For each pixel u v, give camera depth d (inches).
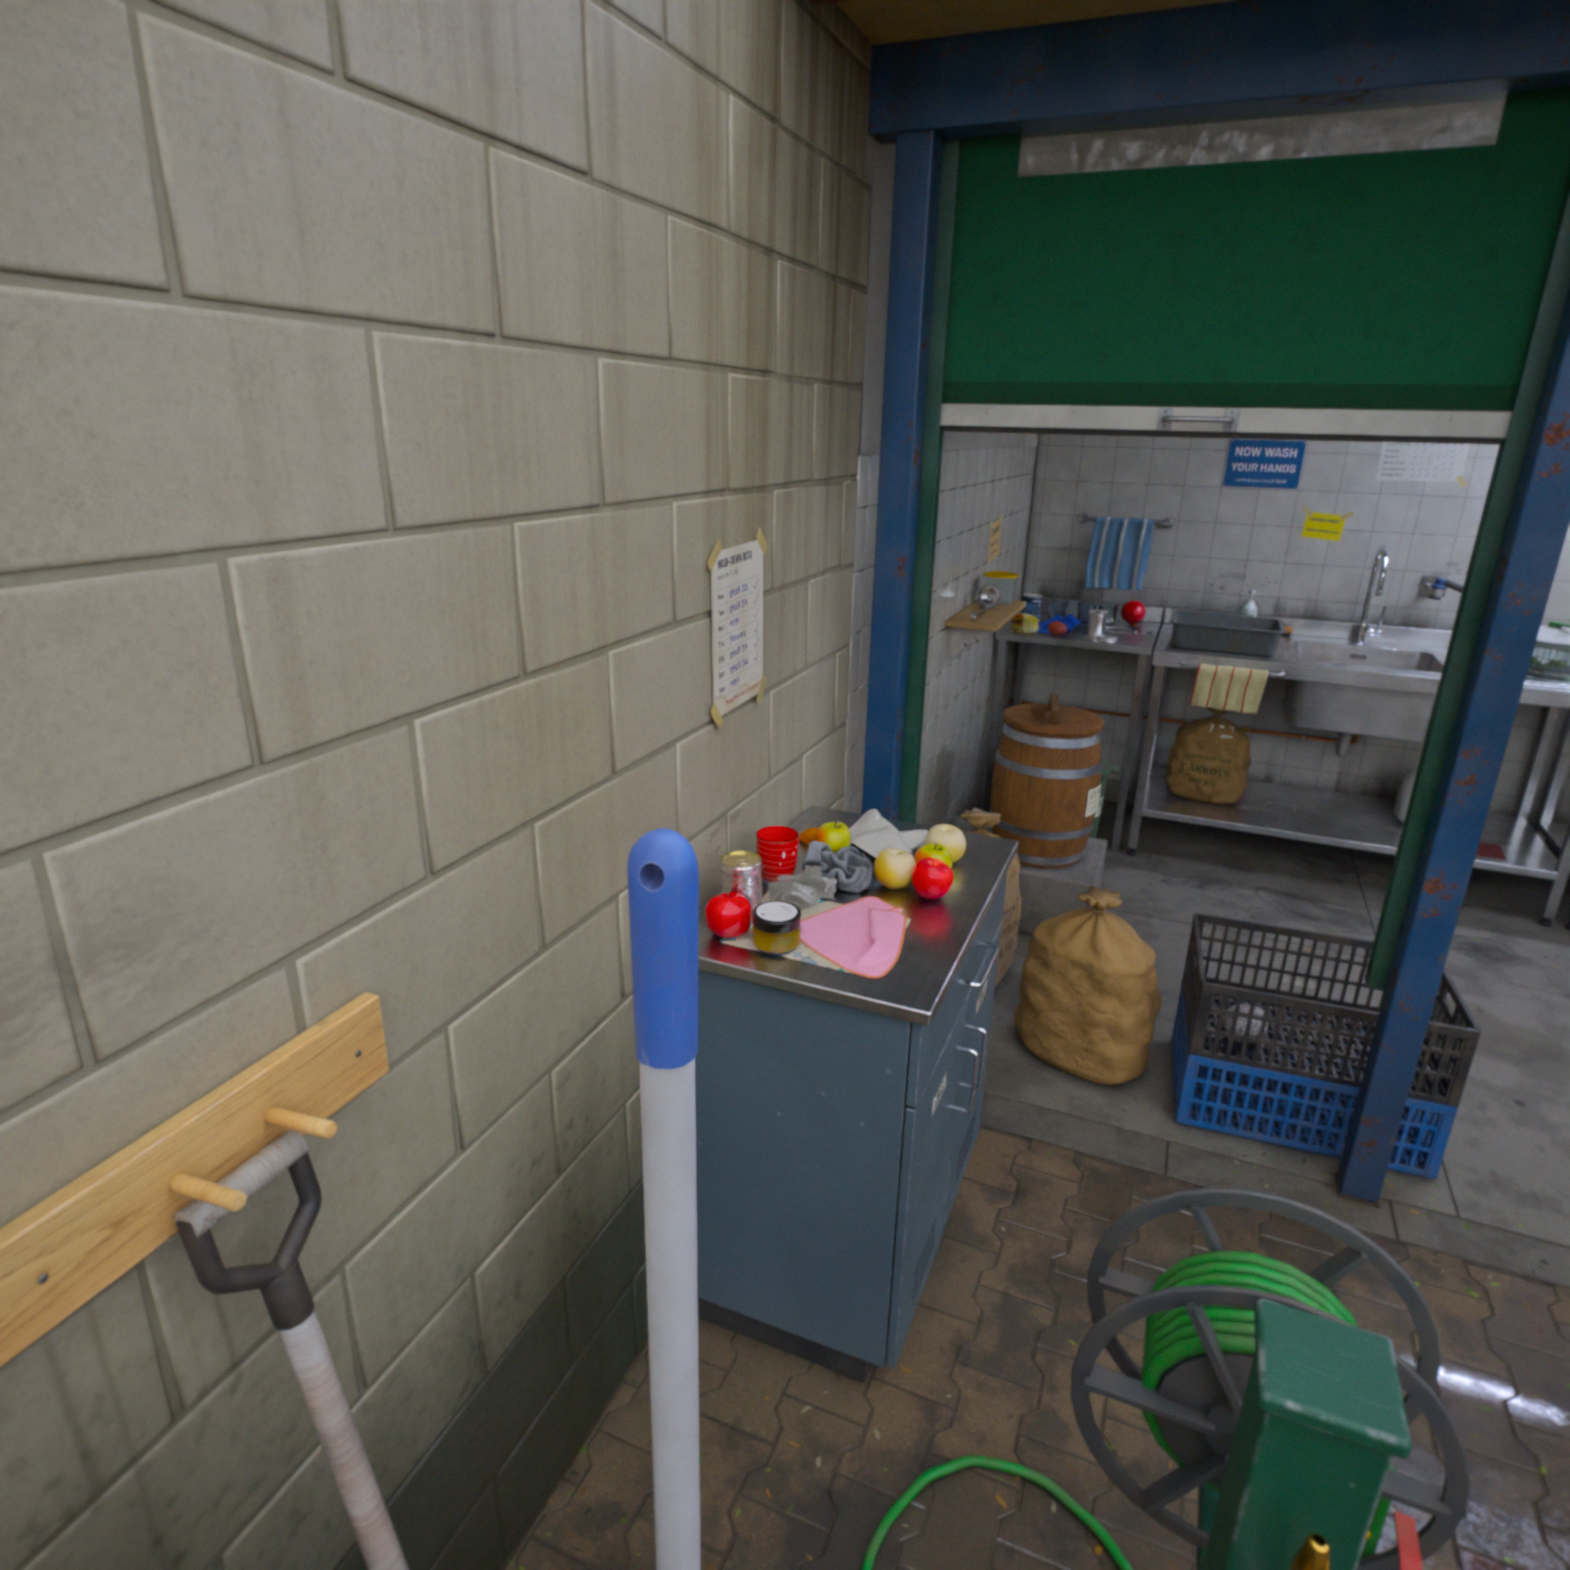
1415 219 72.60
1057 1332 78.60
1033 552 182.41
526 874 52.78
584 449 51.81
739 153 62.21
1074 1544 63.66
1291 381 78.66
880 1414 71.76
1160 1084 108.71
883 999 61.71
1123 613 172.30
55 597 28.95
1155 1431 43.42
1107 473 173.47
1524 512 72.02
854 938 68.71
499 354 44.78
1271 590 169.02
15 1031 29.78
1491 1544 64.22
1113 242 80.48
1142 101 73.29
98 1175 32.13
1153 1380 42.55
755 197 65.04
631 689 59.86
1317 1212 43.16
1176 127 99.18
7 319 26.77
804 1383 73.94
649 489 58.37
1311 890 155.89
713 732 71.36
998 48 75.81
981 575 149.40
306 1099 39.53
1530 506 71.77
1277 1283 42.96
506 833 50.70
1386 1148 90.16
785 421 74.89
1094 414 84.36
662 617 62.06
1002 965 125.29
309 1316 37.91
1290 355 78.17
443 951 47.43
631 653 59.25
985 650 161.31
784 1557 62.58
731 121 60.77
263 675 35.84
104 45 27.94
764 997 65.65
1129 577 174.37
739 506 69.75
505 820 50.33
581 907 58.37
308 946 39.91
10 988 29.46
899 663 94.27
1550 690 136.03
